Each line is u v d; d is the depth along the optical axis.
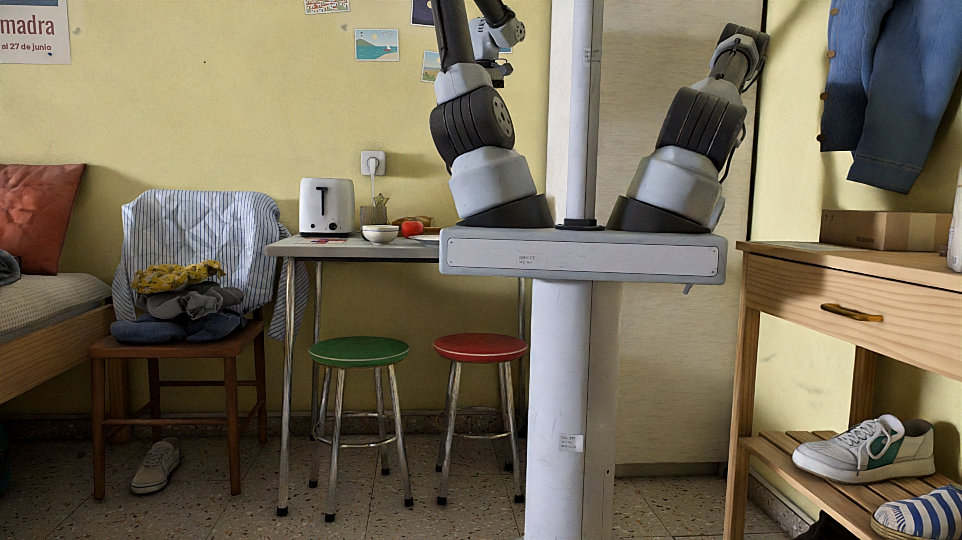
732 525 1.415
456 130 1.195
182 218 2.130
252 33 2.195
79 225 2.213
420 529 1.731
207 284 1.973
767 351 1.881
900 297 0.917
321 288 2.244
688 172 1.129
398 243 1.848
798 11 1.745
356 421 2.379
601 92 1.879
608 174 1.910
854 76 1.312
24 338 1.685
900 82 1.248
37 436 2.271
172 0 2.158
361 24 2.226
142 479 1.884
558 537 1.211
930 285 0.857
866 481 1.171
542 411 1.207
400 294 2.351
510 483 2.016
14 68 2.135
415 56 2.257
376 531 1.715
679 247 1.067
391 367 1.826
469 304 2.380
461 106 1.196
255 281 2.127
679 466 2.096
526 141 2.330
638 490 1.989
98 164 2.196
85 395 2.282
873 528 0.999
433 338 2.382
